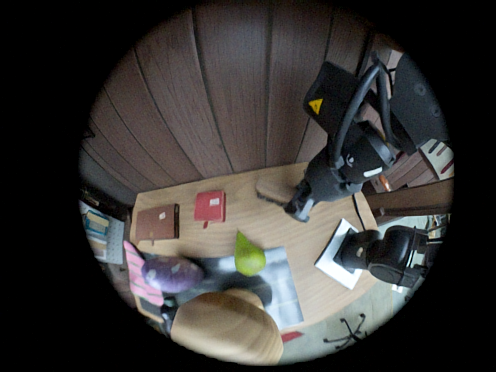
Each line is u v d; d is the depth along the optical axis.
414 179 0.440
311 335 0.317
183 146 0.194
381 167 0.067
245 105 0.165
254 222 0.244
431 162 0.247
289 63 0.113
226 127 0.192
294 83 0.144
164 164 0.212
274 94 0.157
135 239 0.167
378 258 0.082
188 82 0.102
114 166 0.132
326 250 0.196
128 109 0.077
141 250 0.157
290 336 0.341
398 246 0.068
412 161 0.446
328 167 0.108
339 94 0.069
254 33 0.068
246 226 0.238
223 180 0.303
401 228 0.083
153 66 0.055
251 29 0.062
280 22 0.055
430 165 0.259
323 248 0.208
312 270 0.181
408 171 0.502
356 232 0.198
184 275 0.107
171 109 0.124
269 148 0.269
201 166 0.261
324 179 0.117
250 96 0.153
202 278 0.141
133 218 0.204
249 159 0.286
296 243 0.218
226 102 0.151
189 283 0.103
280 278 0.174
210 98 0.138
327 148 0.120
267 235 0.229
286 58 0.106
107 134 0.071
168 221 0.206
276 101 0.169
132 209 0.319
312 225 0.240
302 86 0.149
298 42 0.083
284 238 0.225
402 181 0.578
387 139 0.052
